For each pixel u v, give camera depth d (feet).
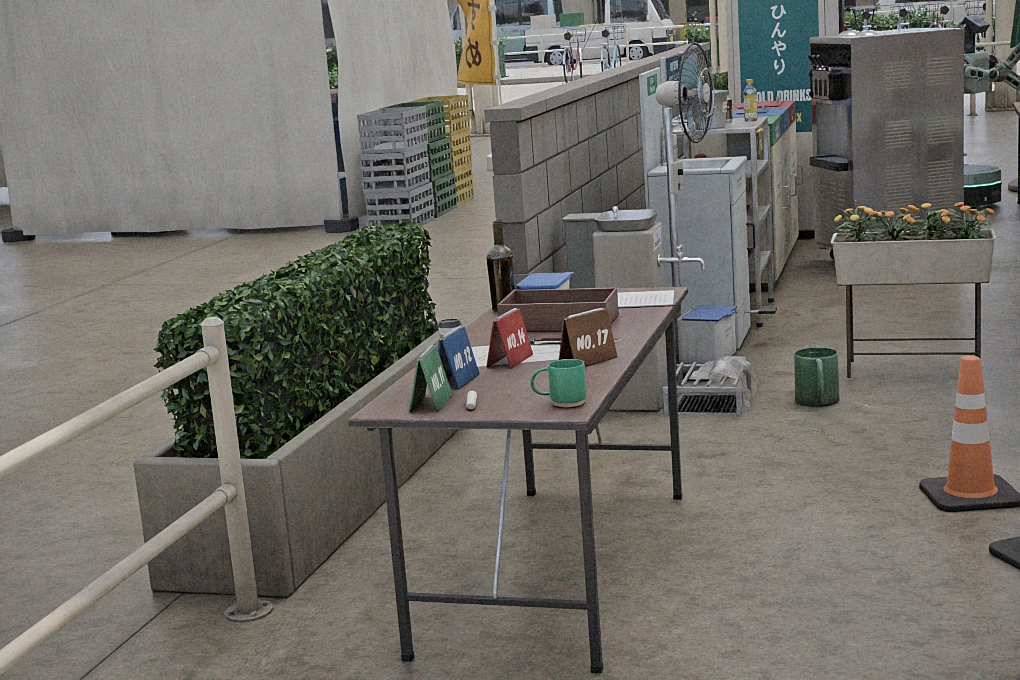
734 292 21.253
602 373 12.204
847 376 19.748
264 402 14.070
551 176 19.871
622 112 24.530
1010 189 34.828
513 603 11.857
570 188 20.923
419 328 18.039
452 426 11.206
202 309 14.255
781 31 29.602
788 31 29.564
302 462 14.099
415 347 17.633
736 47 29.933
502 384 12.099
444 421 11.217
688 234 21.221
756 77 29.970
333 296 15.745
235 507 13.199
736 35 29.873
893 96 26.026
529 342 12.987
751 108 23.318
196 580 14.016
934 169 26.508
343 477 15.083
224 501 12.950
